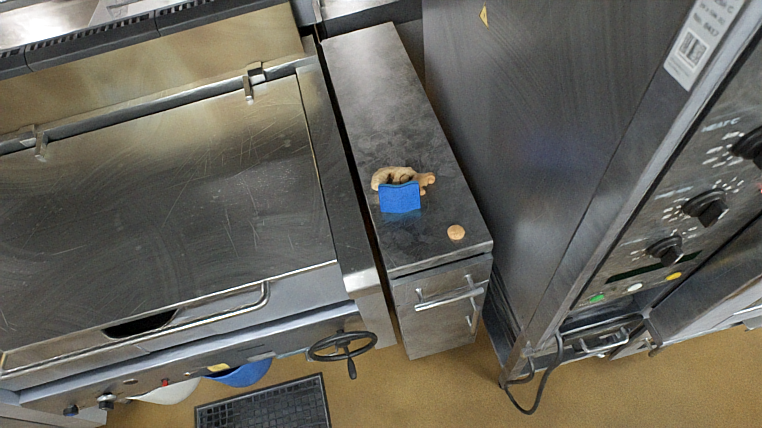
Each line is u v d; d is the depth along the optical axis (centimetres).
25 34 189.1
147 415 183.3
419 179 114.3
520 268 101.5
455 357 178.8
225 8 132.1
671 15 39.6
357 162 124.4
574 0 53.2
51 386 132.4
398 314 127.9
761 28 34.3
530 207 85.5
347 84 142.3
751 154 47.0
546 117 68.7
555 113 65.6
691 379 162.7
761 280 70.7
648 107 45.4
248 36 140.7
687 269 80.5
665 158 47.4
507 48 75.9
